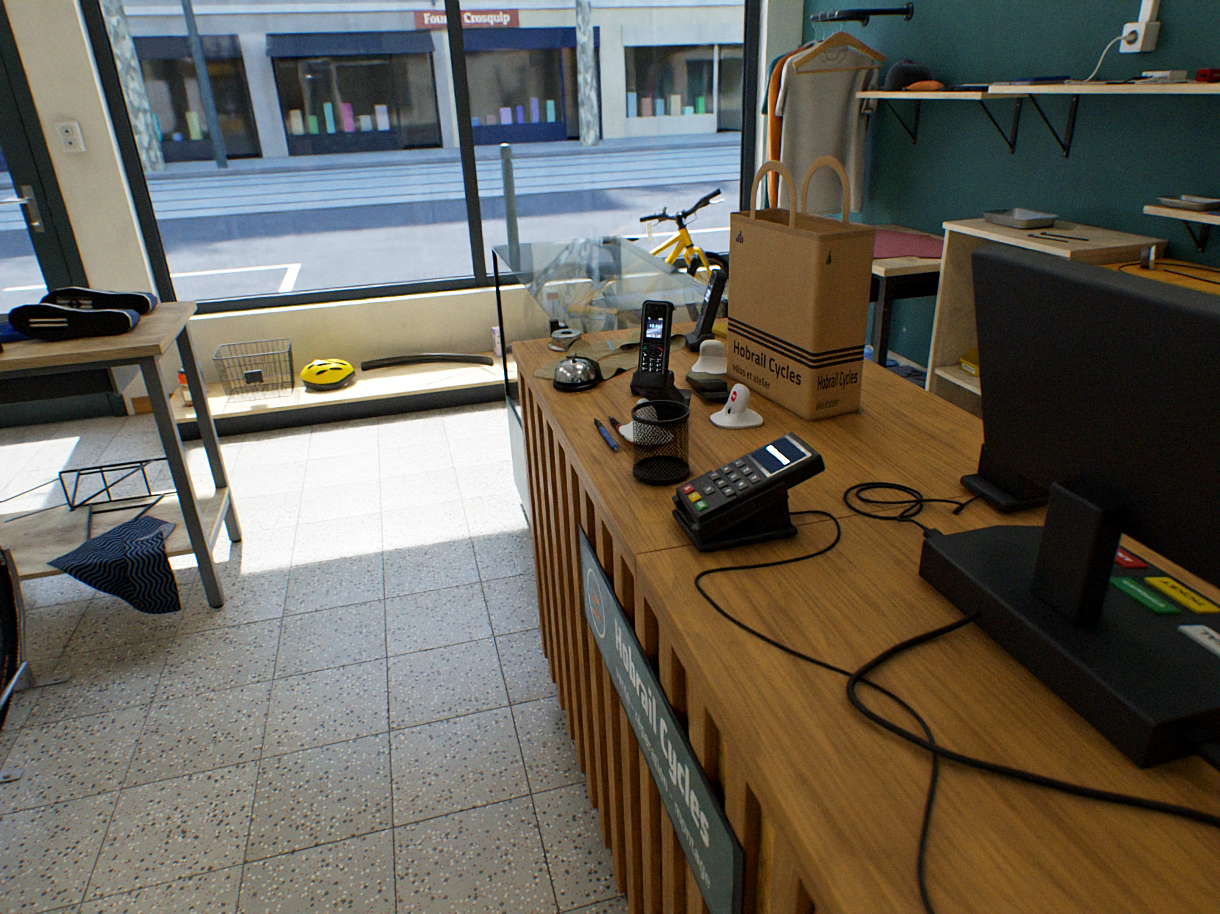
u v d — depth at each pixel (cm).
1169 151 239.3
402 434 376.3
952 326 302.3
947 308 298.6
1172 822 61.1
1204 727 65.4
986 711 72.4
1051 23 273.3
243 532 297.1
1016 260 72.8
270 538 292.4
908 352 377.2
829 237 122.1
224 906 160.1
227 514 285.3
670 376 146.6
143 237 391.1
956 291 296.8
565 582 157.5
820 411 134.0
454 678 219.6
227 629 243.4
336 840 173.4
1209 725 65.5
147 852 172.3
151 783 189.7
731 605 88.2
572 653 162.0
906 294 318.4
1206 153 228.7
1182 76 224.7
